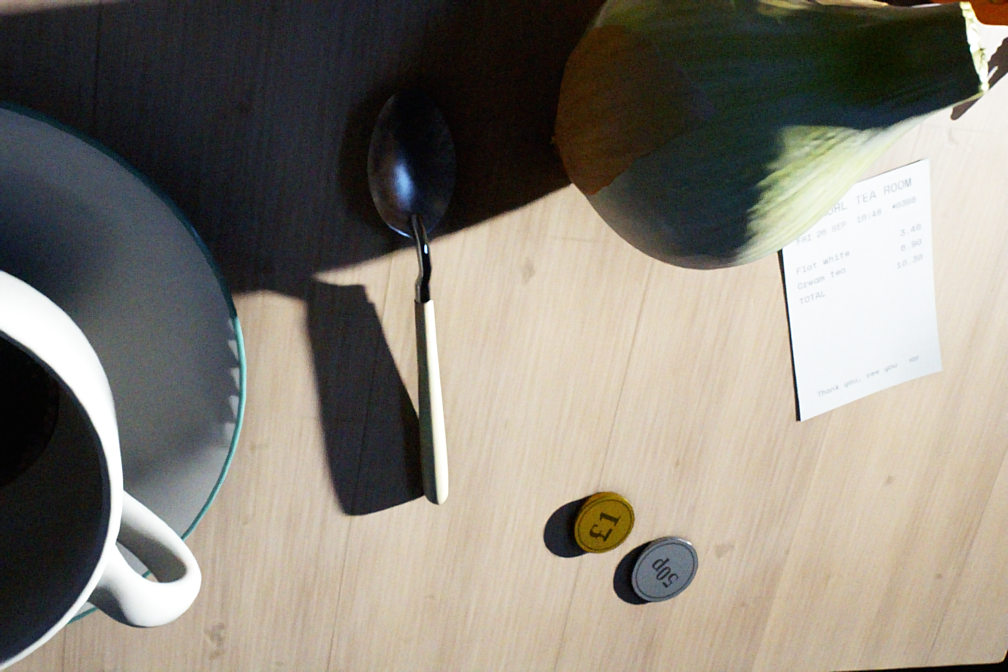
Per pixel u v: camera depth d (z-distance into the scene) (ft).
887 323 0.967
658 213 0.632
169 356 0.745
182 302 0.726
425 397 0.837
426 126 0.776
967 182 0.936
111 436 0.568
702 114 0.589
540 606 0.979
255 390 0.824
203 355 0.742
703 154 0.596
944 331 0.991
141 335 0.739
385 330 0.835
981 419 1.044
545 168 0.823
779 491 1.007
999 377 1.030
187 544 0.857
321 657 0.933
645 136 0.609
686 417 0.946
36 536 0.687
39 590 0.630
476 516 0.923
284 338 0.815
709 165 0.598
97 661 0.873
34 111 0.646
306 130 0.762
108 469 0.570
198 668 0.902
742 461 0.981
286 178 0.770
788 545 1.035
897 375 0.992
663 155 0.607
